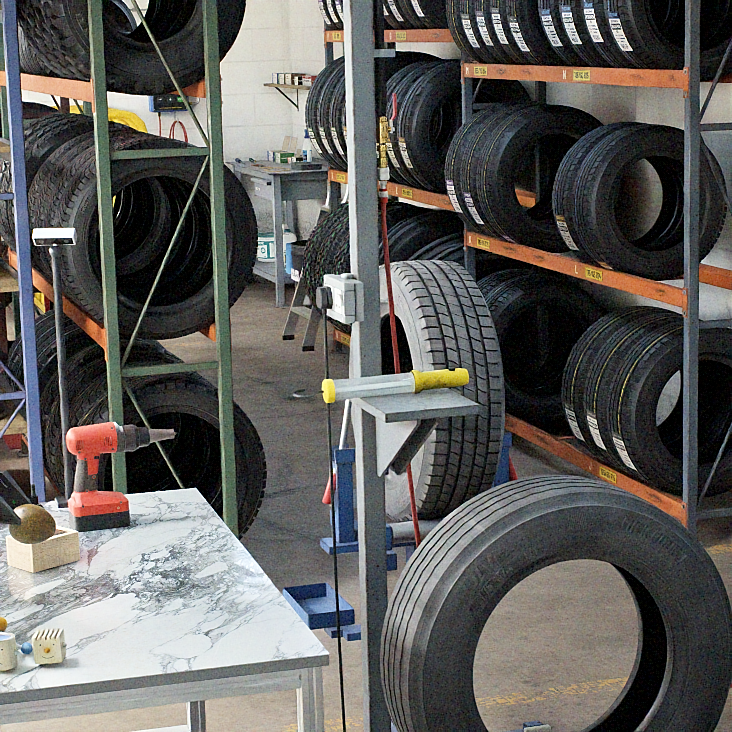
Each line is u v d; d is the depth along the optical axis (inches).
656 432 258.85
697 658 151.23
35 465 223.05
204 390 230.42
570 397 274.44
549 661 208.43
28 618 129.31
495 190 299.61
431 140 335.48
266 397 361.37
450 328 163.50
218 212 224.75
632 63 256.72
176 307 228.01
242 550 144.72
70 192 222.72
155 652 121.54
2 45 304.62
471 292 166.77
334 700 198.22
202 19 222.58
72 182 224.50
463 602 144.08
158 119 506.27
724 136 283.64
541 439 298.62
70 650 122.38
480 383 162.85
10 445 324.27
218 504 241.21
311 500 282.04
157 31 235.44
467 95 319.26
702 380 277.82
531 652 211.56
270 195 475.90
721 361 260.30
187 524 152.75
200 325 229.05
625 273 265.40
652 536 148.33
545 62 286.57
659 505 259.39
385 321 183.26
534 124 299.77
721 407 277.71
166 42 222.39
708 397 275.72
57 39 220.71
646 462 258.21
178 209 252.57
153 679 117.44
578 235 271.55
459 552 144.27
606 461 276.22
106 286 222.07
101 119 218.57
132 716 195.16
